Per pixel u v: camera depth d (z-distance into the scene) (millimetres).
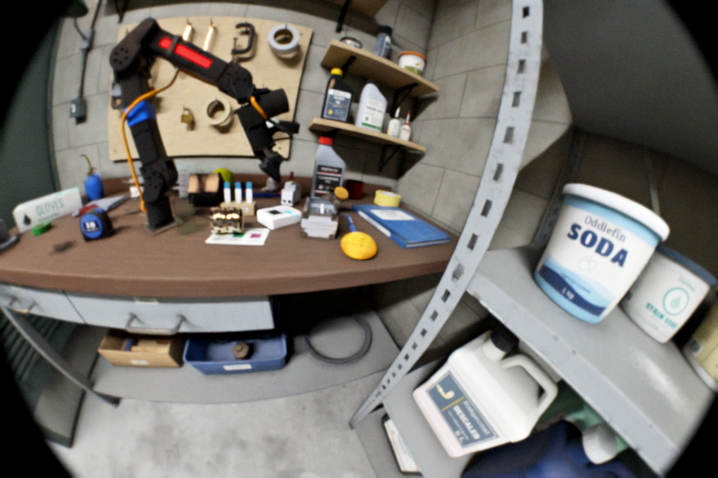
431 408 278
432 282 765
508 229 466
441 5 493
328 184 617
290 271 264
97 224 138
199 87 396
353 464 420
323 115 587
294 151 708
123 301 150
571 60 98
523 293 144
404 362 271
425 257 400
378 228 503
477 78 478
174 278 174
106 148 273
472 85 505
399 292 989
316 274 275
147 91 143
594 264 96
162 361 384
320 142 558
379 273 332
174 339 467
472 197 582
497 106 441
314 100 635
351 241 335
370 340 853
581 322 104
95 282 98
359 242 334
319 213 358
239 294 231
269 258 280
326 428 556
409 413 300
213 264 227
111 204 241
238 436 400
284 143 658
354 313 1005
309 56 527
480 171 544
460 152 611
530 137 370
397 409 308
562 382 207
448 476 160
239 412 499
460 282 186
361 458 449
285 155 683
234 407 509
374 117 646
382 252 383
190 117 418
